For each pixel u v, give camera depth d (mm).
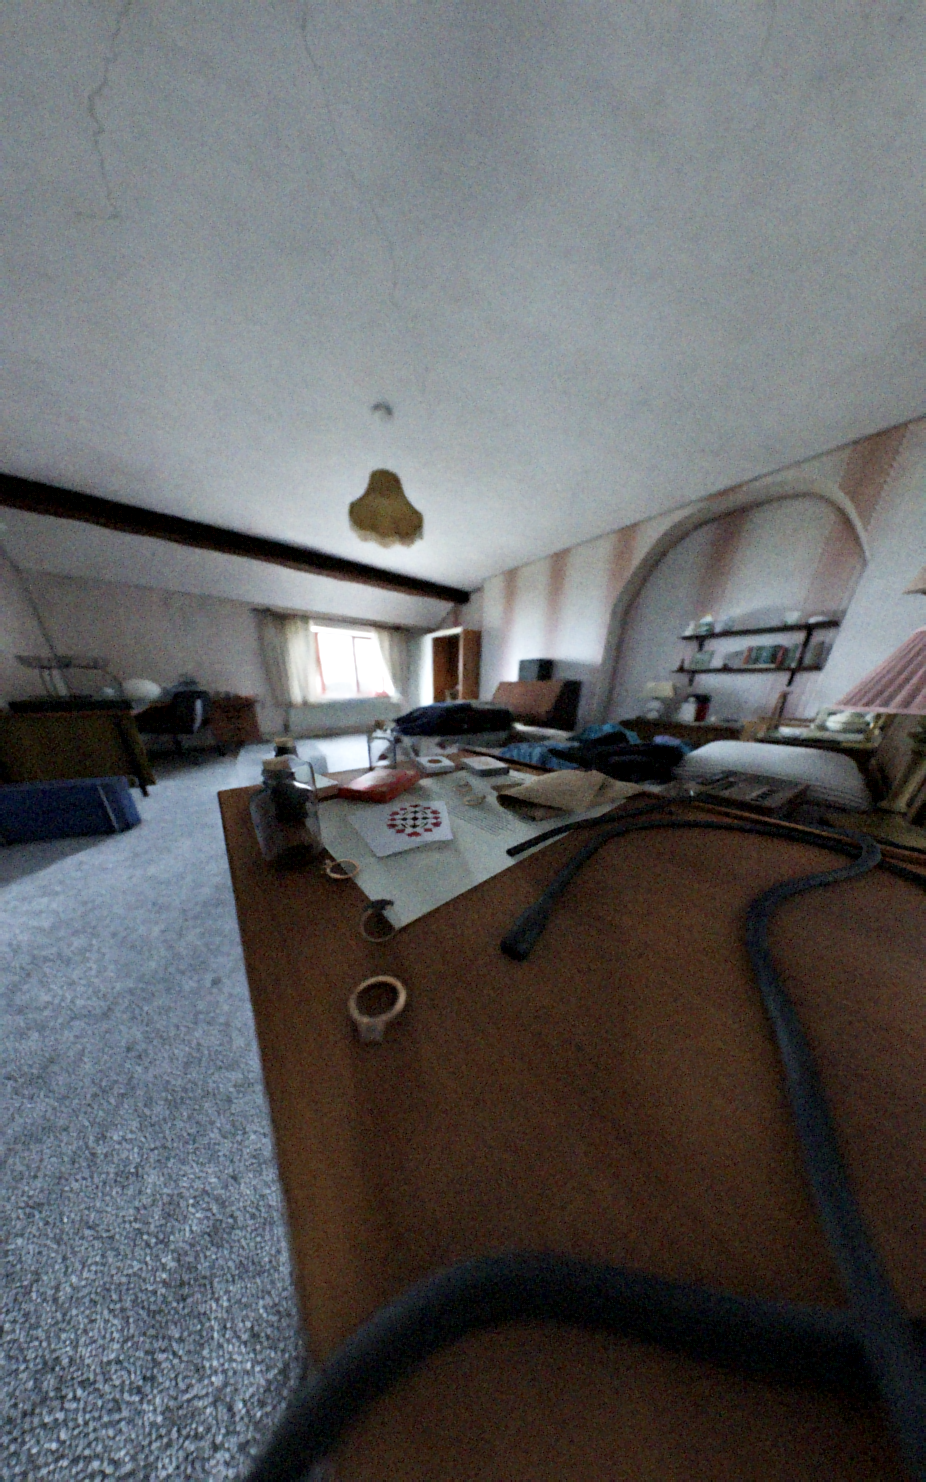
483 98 689
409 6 597
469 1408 54
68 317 1106
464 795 354
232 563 2987
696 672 2570
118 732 1770
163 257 949
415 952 145
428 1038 110
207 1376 314
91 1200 420
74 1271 369
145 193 826
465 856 227
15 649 2171
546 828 272
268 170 788
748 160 768
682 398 1401
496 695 3462
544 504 2220
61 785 1346
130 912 952
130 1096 527
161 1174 443
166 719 3242
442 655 4488
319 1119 89
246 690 3672
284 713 3995
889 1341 54
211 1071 561
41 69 660
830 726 1334
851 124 719
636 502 2190
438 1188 77
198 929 888
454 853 231
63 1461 279
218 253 939
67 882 1095
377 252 935
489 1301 58
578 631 3004
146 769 1909
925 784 524
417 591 3841
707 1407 54
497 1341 59
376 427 1568
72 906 977
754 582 2222
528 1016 117
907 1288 64
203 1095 529
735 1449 51
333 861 220
